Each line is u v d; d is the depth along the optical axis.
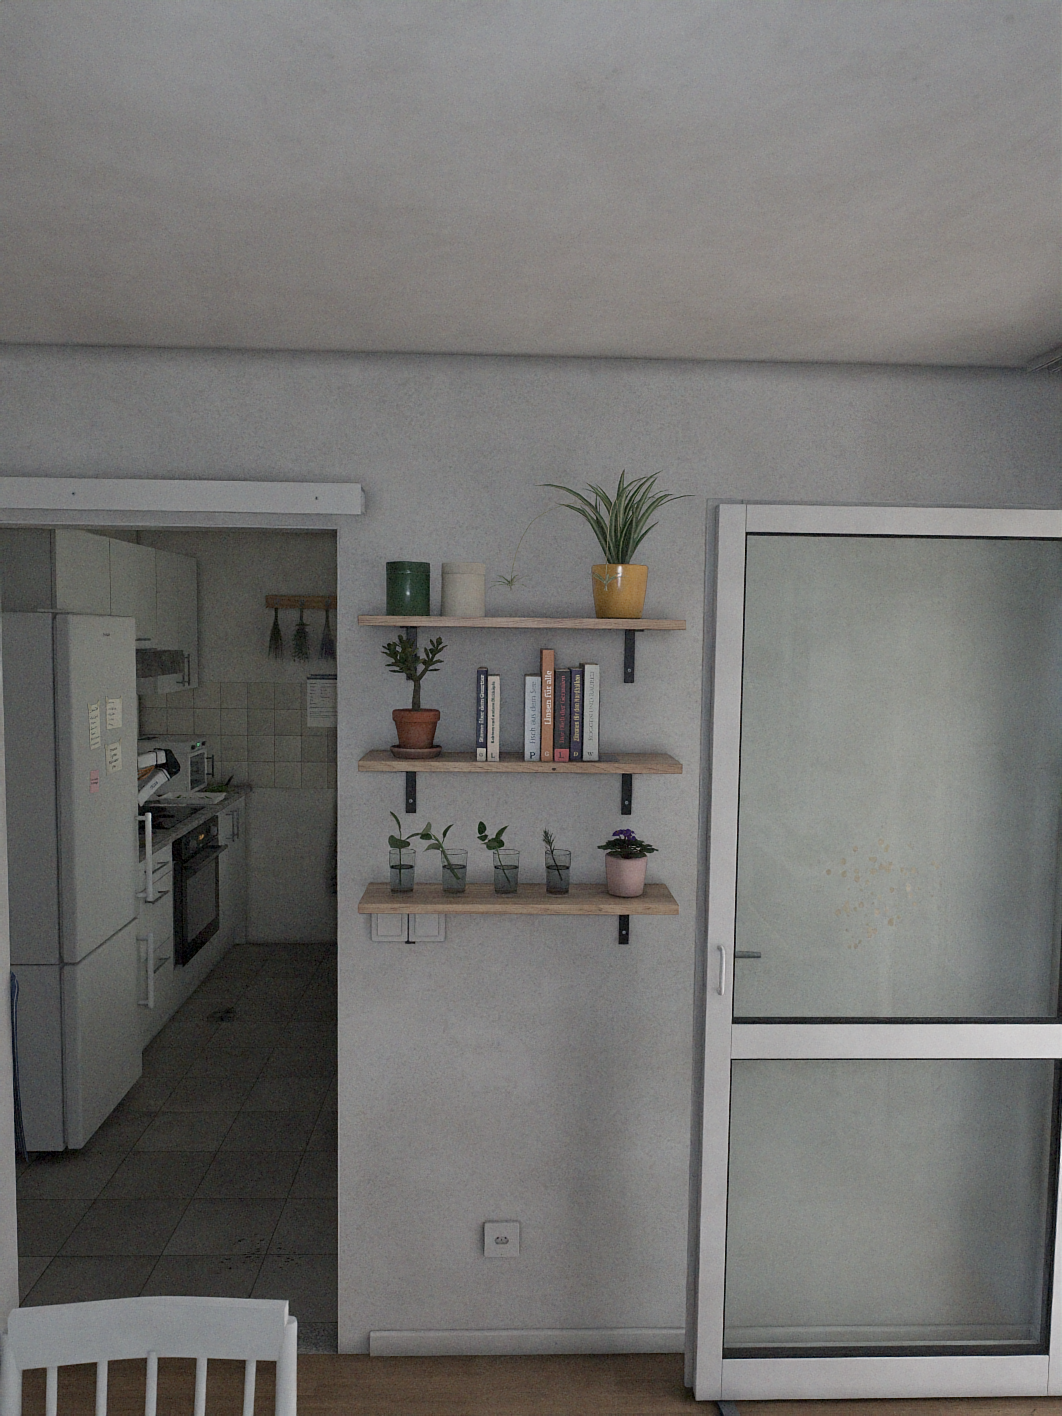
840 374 2.454
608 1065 2.564
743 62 1.164
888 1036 2.387
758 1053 2.380
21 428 2.398
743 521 2.285
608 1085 2.568
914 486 2.481
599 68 1.181
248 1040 4.560
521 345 2.331
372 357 2.413
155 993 4.400
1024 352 2.331
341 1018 2.531
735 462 2.462
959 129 1.311
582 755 2.338
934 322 2.118
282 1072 4.237
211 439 2.415
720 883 2.346
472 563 2.315
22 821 3.417
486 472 2.443
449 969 2.532
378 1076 2.546
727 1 1.052
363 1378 2.514
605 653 2.486
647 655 2.490
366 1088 2.547
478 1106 2.561
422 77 1.205
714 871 2.343
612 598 2.307
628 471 2.454
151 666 4.660
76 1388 2.468
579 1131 2.575
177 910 4.639
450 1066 2.550
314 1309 2.766
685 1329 2.480
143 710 5.844
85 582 4.236
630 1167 2.587
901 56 1.148
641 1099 2.574
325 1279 2.894
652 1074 2.570
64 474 2.409
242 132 1.345
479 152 1.392
